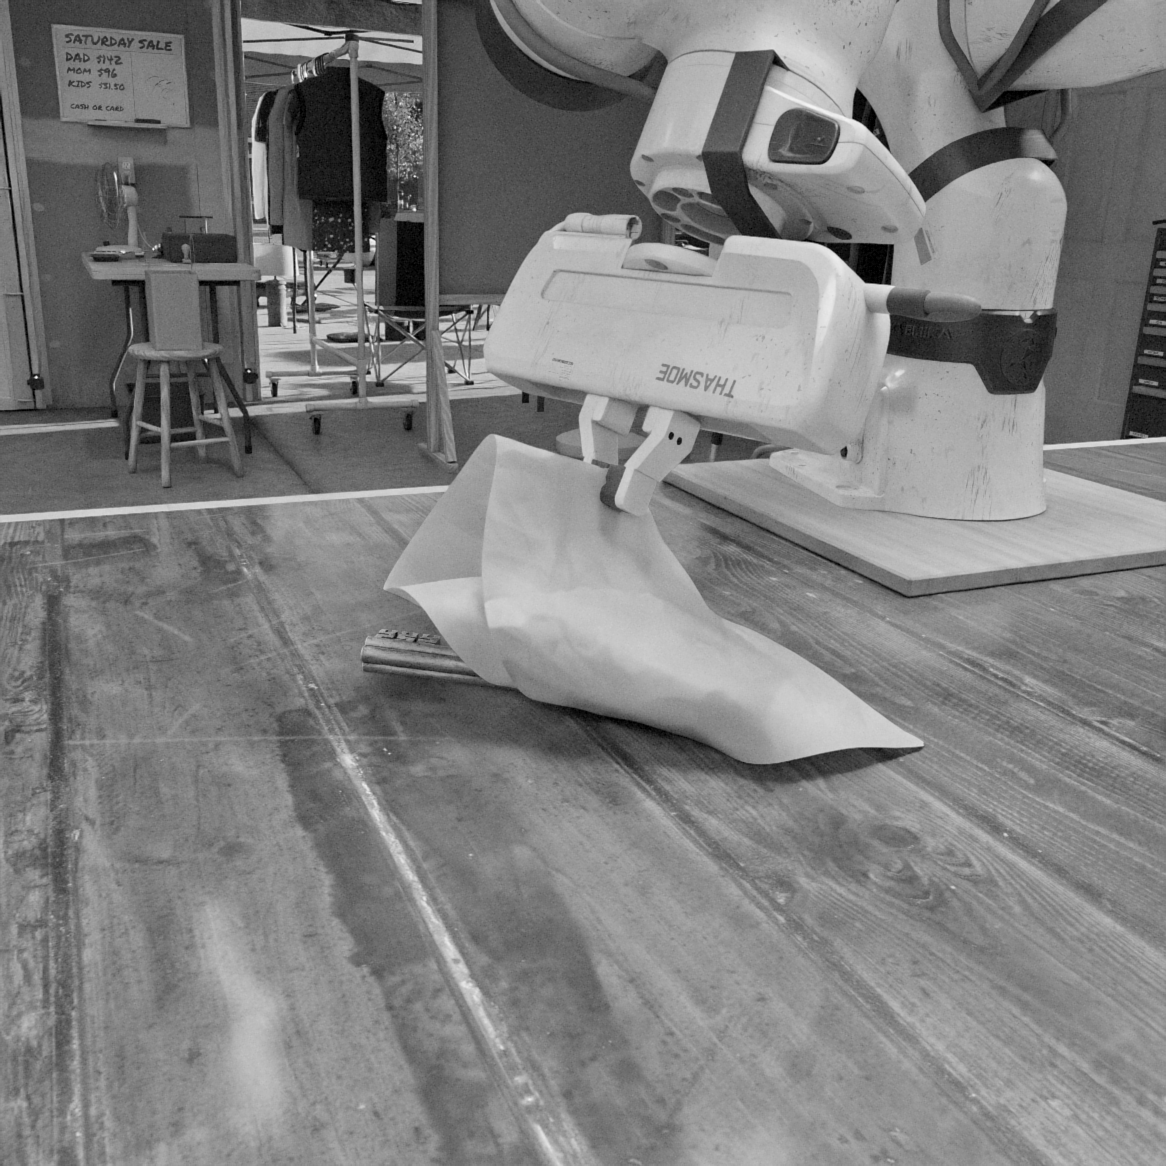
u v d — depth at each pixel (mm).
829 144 457
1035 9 692
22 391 5474
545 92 593
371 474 4489
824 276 452
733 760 469
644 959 343
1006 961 348
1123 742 496
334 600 639
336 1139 274
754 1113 286
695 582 690
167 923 353
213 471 4453
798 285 465
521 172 4604
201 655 557
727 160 479
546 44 544
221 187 5627
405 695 520
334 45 10669
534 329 556
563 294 554
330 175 5091
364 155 5126
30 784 432
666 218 549
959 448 795
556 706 514
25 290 5315
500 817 420
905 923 365
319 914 359
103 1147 269
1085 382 5264
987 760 476
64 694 509
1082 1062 307
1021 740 495
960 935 360
